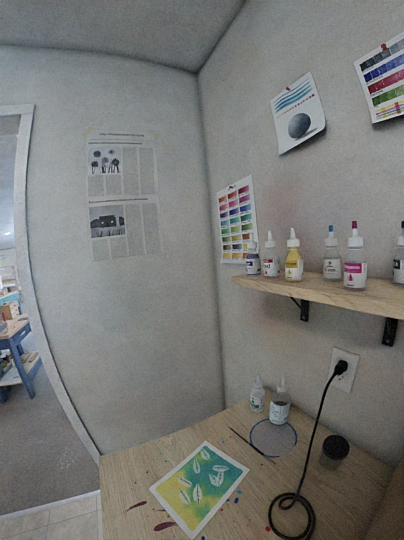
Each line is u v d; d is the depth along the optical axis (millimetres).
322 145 334
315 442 349
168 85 660
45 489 569
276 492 245
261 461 332
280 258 517
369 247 295
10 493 473
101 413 632
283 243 499
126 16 352
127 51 510
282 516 193
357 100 232
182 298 792
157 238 721
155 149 678
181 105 706
